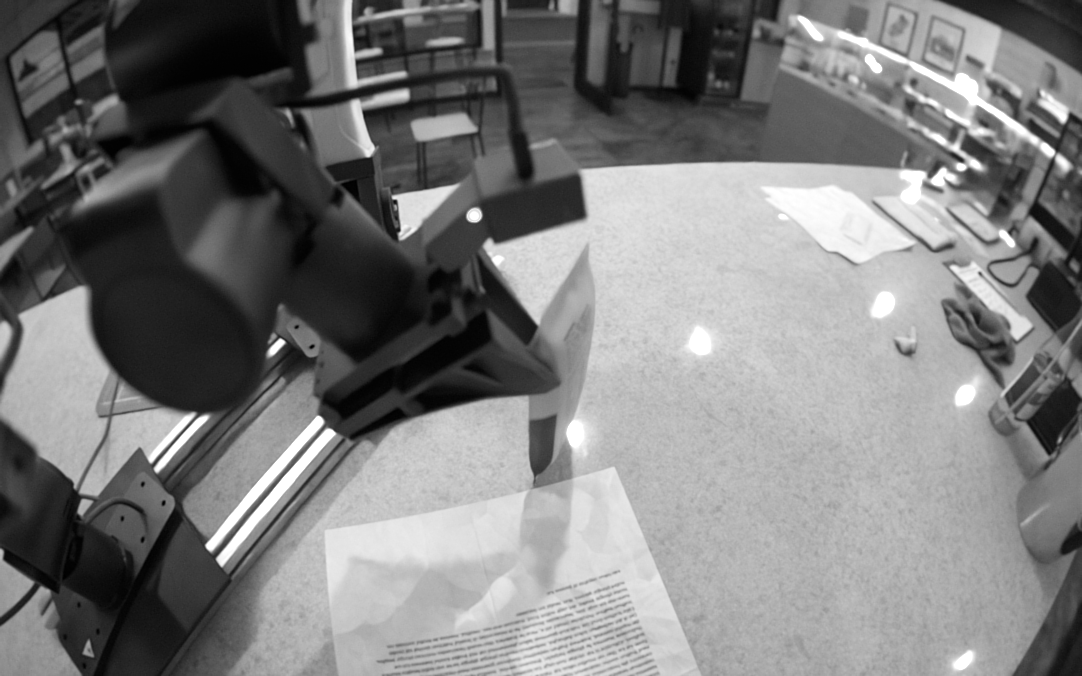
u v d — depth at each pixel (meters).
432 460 0.364
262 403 0.393
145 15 0.072
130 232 0.065
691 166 0.809
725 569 0.297
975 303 0.510
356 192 0.335
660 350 0.461
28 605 0.158
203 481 0.323
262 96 0.109
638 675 0.243
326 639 0.247
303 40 0.109
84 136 2.125
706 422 0.397
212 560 0.243
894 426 0.384
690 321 0.494
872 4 3.209
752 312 0.509
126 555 0.210
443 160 3.145
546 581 0.294
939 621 0.227
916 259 0.636
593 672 0.245
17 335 0.068
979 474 0.326
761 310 0.512
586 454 0.374
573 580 0.295
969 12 2.080
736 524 0.324
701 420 0.399
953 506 0.306
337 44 0.266
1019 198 1.140
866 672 0.216
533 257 0.572
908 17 2.834
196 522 0.293
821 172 0.870
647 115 4.083
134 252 0.068
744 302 0.522
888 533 0.300
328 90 0.280
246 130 0.096
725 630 0.262
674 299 0.521
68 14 2.001
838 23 3.806
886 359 0.455
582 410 0.406
